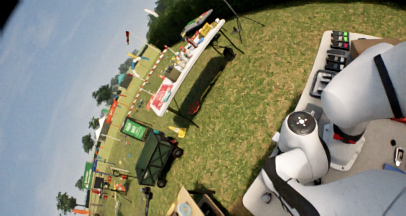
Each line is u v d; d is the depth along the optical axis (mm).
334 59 447
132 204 3271
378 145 268
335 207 95
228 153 1652
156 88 5187
